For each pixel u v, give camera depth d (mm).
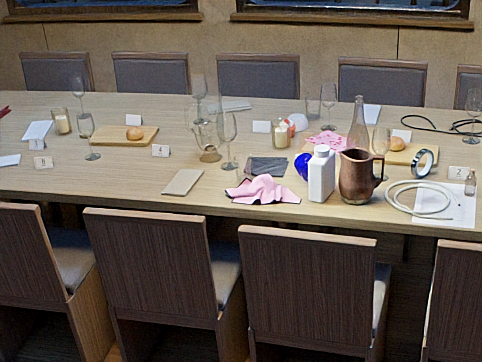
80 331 2777
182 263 2367
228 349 2686
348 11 4021
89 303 2826
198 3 4218
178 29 4364
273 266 2230
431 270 3385
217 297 2541
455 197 2442
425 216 2358
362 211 2422
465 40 3945
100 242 2391
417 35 4002
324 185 2436
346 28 4088
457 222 2337
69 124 3163
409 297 3236
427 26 3952
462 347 2303
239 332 2819
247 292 2345
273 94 3483
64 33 4579
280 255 2189
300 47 4240
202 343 3075
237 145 2875
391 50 4103
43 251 2484
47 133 3104
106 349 3035
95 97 3398
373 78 3294
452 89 4158
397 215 2390
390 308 3183
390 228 2379
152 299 2531
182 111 3185
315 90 4400
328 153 2398
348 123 2980
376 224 2383
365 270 2135
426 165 2589
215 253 2758
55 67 3682
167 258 2367
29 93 3517
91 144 2965
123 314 2631
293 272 2224
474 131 2864
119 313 2633
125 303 2583
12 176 2800
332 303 2271
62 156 2908
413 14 3932
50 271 2551
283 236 2133
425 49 4044
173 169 2746
